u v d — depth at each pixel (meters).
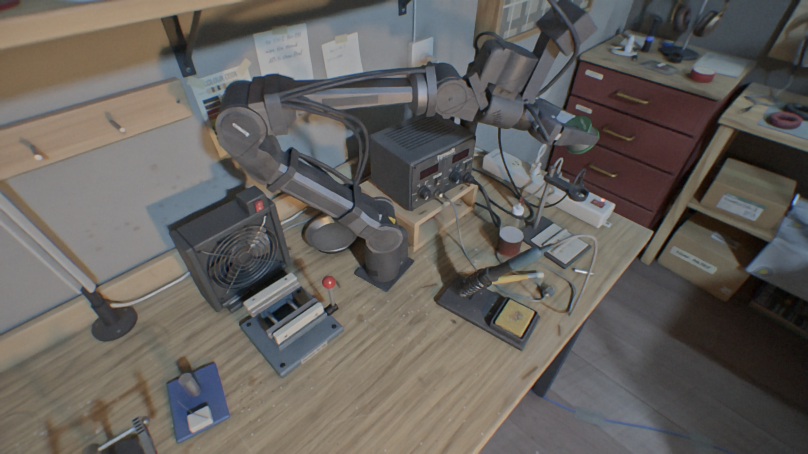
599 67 1.584
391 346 0.675
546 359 0.661
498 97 0.567
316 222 0.869
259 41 0.693
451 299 0.732
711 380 1.480
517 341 0.666
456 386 0.626
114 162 0.627
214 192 0.775
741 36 1.575
